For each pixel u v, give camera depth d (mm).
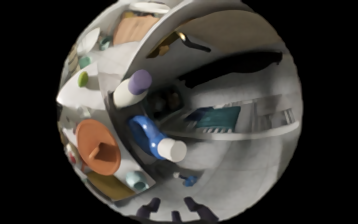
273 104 318
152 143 223
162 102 1101
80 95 139
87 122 101
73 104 109
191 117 808
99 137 118
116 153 137
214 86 1026
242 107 758
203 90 1148
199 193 209
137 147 379
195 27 134
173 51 307
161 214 97
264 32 60
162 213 105
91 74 171
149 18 611
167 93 1164
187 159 460
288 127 118
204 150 481
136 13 534
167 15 102
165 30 158
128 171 220
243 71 477
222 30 140
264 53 311
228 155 357
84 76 120
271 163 121
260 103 416
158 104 1070
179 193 235
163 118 1082
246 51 410
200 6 72
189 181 241
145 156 395
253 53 389
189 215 87
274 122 306
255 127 415
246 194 83
